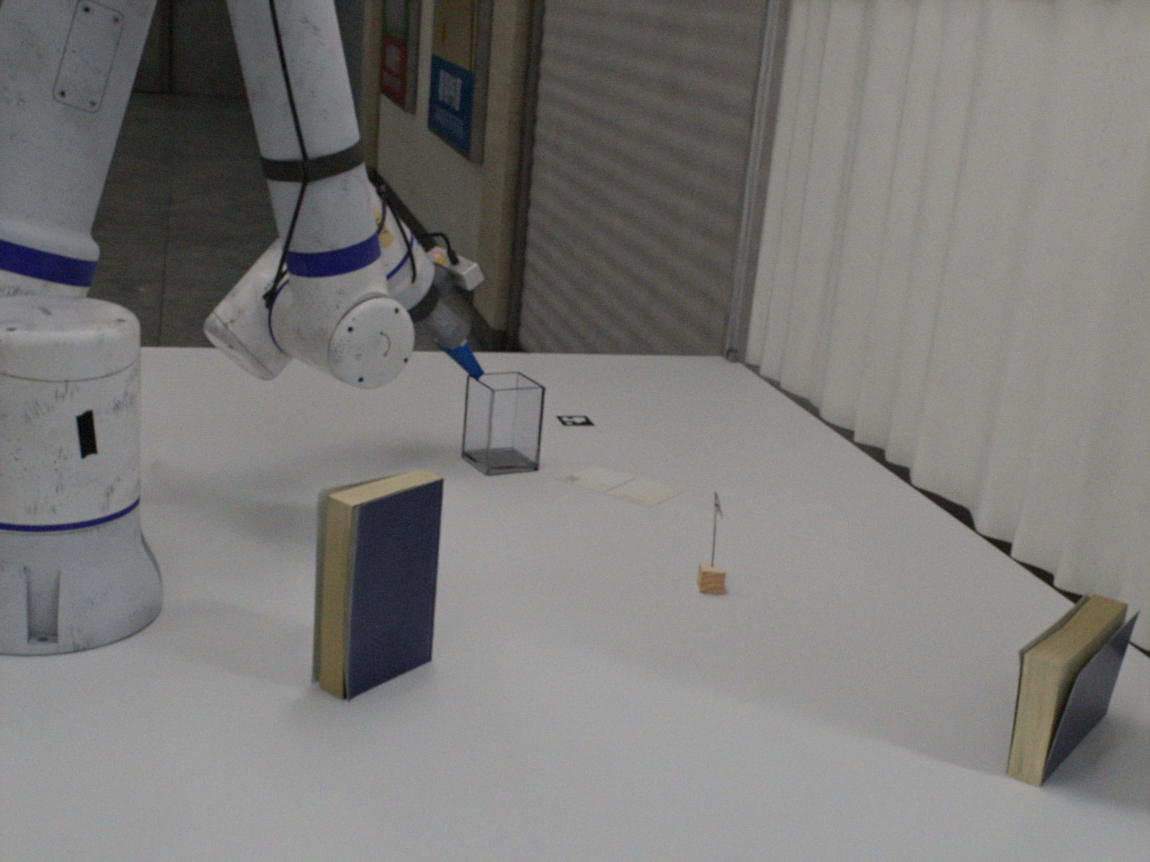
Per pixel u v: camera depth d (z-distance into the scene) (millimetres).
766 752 1212
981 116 1783
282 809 1071
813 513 1785
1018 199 1746
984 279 1803
